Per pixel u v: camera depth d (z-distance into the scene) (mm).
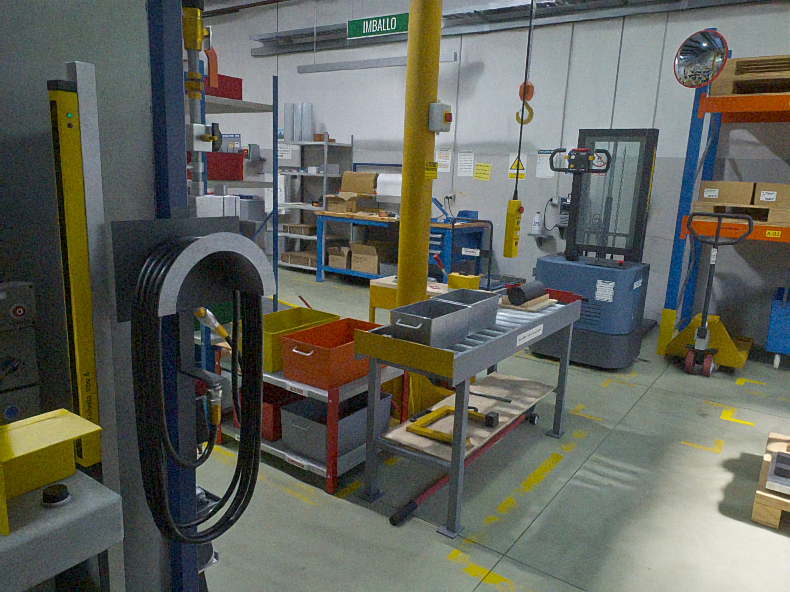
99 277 972
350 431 2831
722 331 4531
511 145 6628
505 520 2525
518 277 6811
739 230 4178
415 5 2983
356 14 7577
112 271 1188
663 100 5680
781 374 4660
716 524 2568
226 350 4186
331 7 7790
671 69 5603
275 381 2777
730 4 5249
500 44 6532
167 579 1238
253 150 8779
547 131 6370
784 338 4658
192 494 1188
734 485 2908
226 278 1156
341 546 2304
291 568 2167
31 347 1152
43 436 787
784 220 4505
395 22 6223
